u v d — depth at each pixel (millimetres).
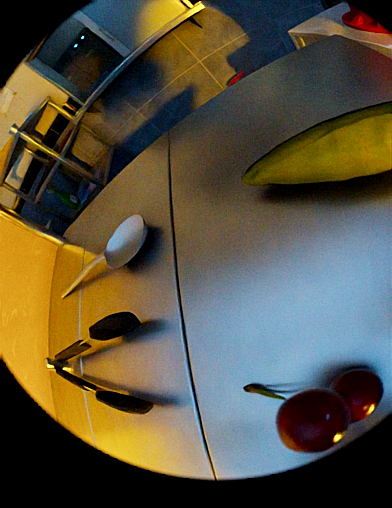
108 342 175
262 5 789
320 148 98
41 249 354
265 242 130
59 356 181
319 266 106
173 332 140
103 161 1349
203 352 122
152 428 112
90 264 216
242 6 793
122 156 1460
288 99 167
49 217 1814
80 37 2214
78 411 164
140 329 158
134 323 156
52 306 302
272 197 139
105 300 202
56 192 1212
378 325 76
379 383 53
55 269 348
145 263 185
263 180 128
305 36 383
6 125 951
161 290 162
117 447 115
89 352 188
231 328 119
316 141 99
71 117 1099
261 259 127
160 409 117
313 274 106
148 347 147
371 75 125
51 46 2478
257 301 118
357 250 97
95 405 153
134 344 156
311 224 118
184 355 128
